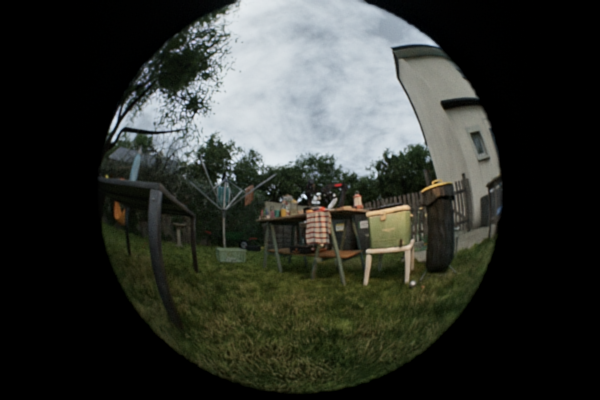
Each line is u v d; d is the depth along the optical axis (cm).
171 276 104.7
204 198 494.0
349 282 132.2
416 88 382.5
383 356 21.0
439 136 386.1
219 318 60.0
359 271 173.5
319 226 152.0
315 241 150.7
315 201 415.8
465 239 126.1
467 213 170.0
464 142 173.9
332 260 264.6
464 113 150.4
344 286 127.7
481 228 108.9
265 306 87.0
